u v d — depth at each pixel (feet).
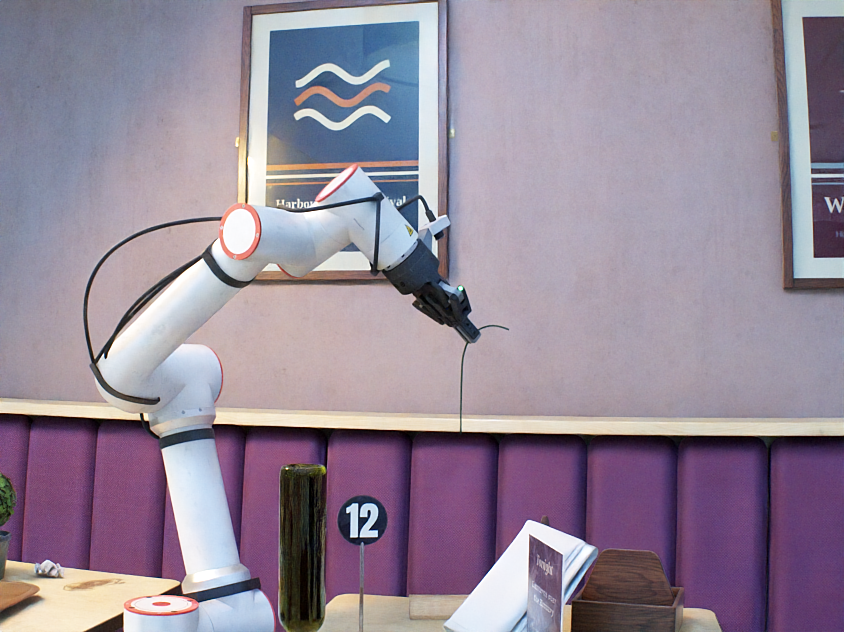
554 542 5.011
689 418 7.399
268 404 8.385
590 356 7.791
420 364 8.106
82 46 9.063
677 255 7.686
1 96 9.238
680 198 7.711
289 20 8.541
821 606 6.713
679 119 7.754
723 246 7.606
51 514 8.257
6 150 9.177
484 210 8.073
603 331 7.781
